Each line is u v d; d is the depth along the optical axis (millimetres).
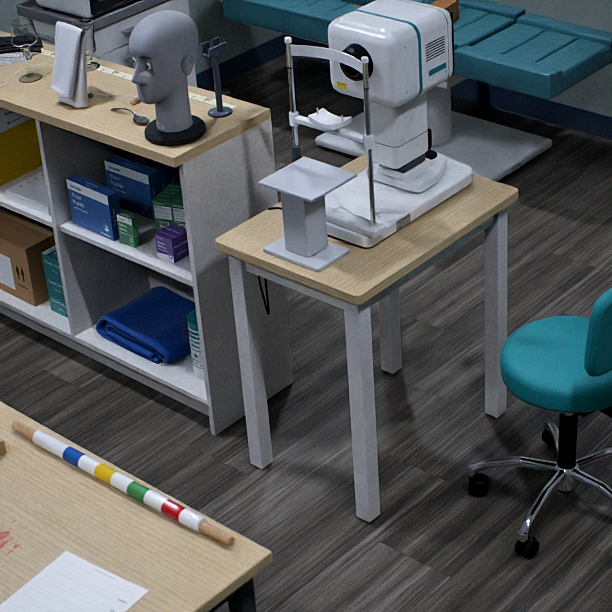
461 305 4937
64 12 5371
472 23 5628
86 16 5290
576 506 4000
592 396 3616
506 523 3962
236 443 4360
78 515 2963
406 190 3961
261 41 6845
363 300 3605
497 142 5886
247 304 3953
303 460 4268
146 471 4271
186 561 2822
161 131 3996
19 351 4876
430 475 4167
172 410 4527
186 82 3949
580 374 3656
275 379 4542
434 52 3746
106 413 4536
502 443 4270
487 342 4255
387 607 3714
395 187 3980
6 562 2849
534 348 3766
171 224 4298
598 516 3956
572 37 5460
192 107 4186
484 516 3995
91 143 4508
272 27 5937
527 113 6201
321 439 4349
